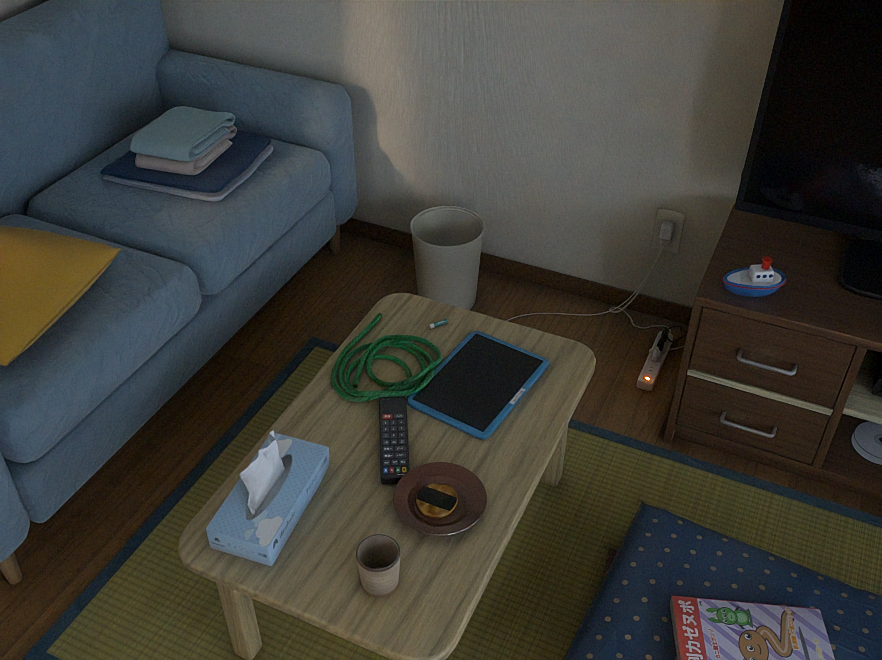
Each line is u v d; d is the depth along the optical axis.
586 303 2.589
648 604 1.667
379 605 1.413
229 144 2.372
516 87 2.321
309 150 2.444
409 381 1.778
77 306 1.925
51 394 1.742
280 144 2.471
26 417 1.698
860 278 1.913
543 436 1.688
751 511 2.007
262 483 1.524
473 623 1.795
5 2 2.363
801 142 1.857
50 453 1.800
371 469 1.628
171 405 2.279
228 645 1.762
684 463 2.114
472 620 1.800
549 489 2.057
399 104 2.507
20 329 1.744
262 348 2.445
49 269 1.851
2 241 1.899
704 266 2.388
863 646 1.598
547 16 2.176
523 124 2.375
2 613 1.826
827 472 2.015
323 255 2.780
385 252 2.791
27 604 1.841
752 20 1.982
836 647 1.595
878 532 1.962
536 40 2.224
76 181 2.323
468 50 2.319
